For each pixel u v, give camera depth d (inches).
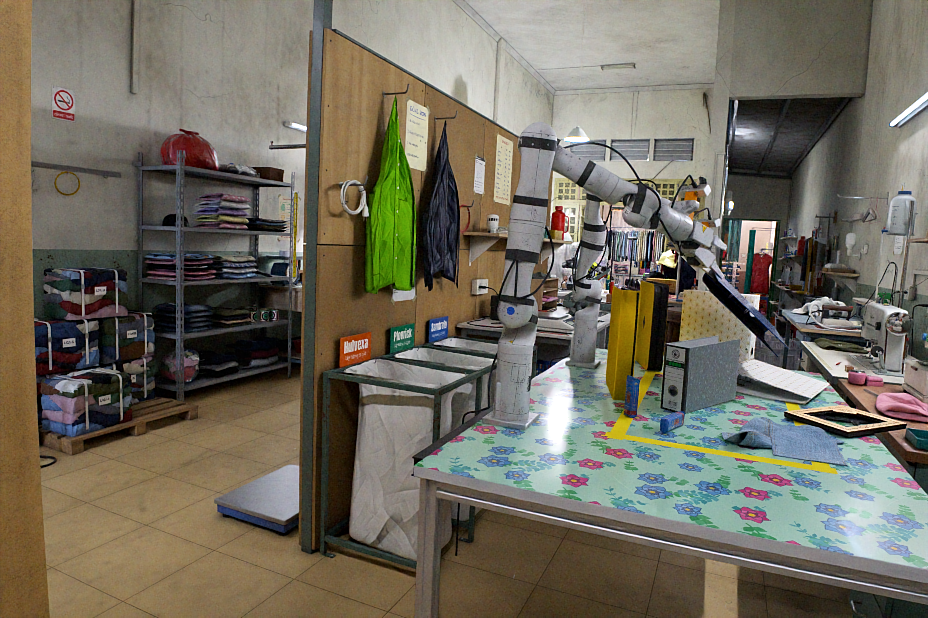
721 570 90.99
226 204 173.45
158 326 168.57
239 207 177.74
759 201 461.56
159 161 168.44
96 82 148.70
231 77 189.77
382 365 98.66
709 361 68.88
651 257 570.79
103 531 92.75
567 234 448.95
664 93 483.98
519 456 50.80
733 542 38.27
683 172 483.03
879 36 195.42
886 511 42.10
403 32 283.74
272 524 95.43
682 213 61.28
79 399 125.16
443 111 116.66
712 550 39.46
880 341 106.35
